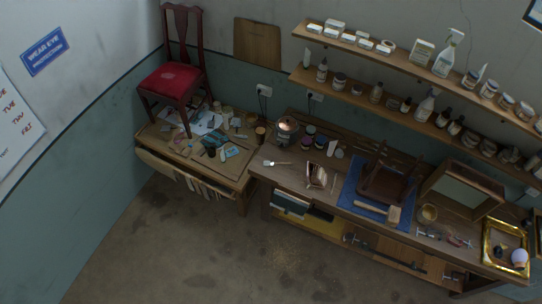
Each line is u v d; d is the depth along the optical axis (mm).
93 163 1864
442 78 1161
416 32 1190
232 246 2273
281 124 1766
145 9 1723
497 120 1258
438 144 1631
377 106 1471
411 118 1427
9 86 1022
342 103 1806
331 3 1305
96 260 2109
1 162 1105
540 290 1468
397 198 1547
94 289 1949
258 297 2020
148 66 2032
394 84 1493
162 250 2220
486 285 1507
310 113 2027
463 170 1315
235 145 2140
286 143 1777
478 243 1406
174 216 2419
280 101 2081
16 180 1246
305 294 2037
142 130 2225
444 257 1425
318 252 2252
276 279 2112
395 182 1636
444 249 1400
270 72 1901
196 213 2446
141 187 2574
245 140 2171
